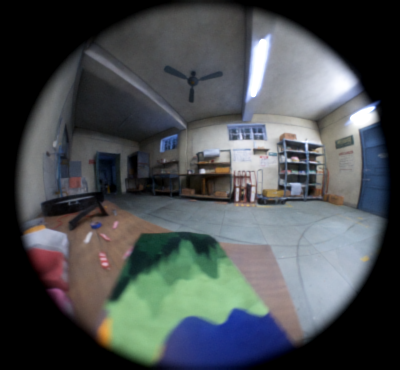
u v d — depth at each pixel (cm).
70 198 35.9
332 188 112.3
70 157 106.9
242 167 259.1
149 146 382.2
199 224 121.0
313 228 60.3
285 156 172.2
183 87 132.4
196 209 181.9
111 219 30.5
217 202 226.3
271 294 6.3
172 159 318.2
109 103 105.6
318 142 123.3
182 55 55.5
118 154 288.2
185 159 312.3
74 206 24.0
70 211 20.9
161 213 155.9
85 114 87.2
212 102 190.3
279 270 10.3
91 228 19.0
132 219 34.9
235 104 189.5
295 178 198.9
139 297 6.3
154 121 257.2
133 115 190.9
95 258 9.4
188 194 261.7
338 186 90.7
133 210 157.4
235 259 16.7
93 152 189.2
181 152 314.5
